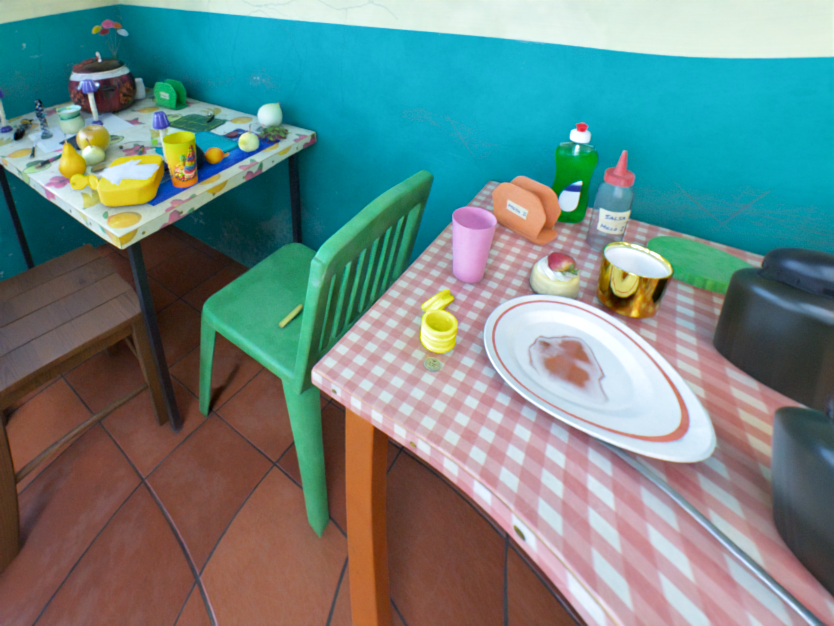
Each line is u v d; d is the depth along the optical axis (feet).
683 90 2.808
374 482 2.417
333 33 4.414
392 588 3.401
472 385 2.046
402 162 4.354
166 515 3.763
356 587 2.773
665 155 2.965
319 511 3.564
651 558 1.621
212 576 3.478
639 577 1.587
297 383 3.209
